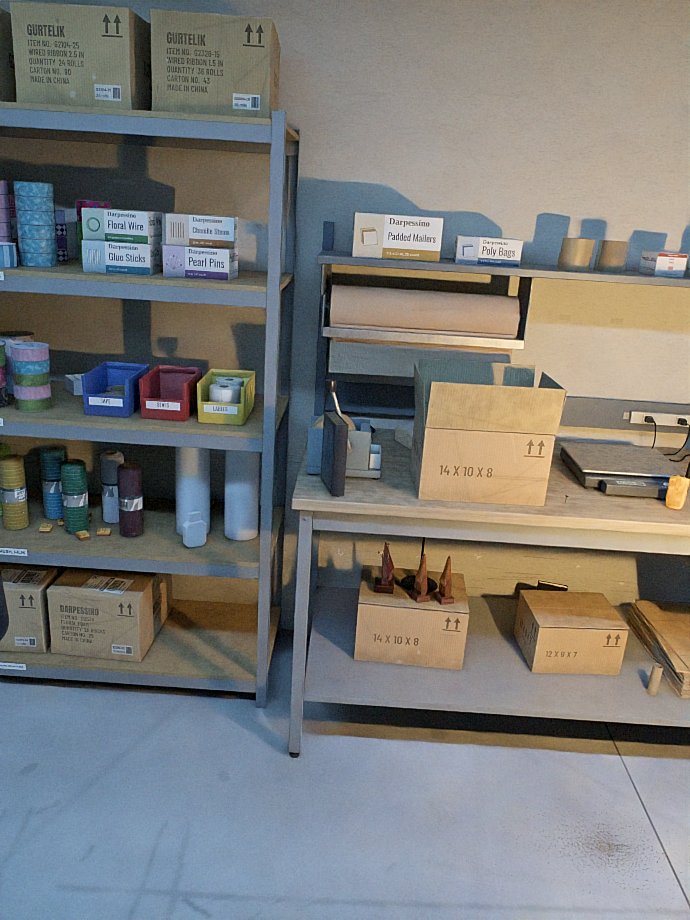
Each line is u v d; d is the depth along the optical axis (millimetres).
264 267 2613
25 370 2291
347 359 2451
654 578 2964
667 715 2309
